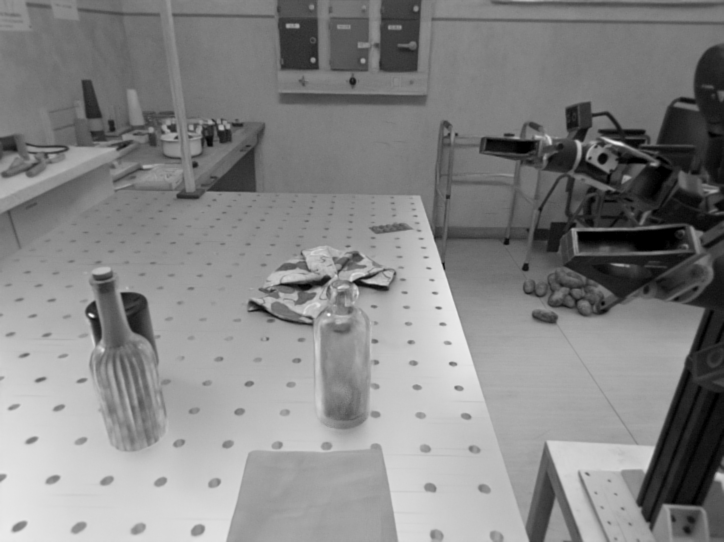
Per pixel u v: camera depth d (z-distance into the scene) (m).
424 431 0.549
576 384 1.935
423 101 2.973
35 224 1.194
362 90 2.863
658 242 0.401
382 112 3.002
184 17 2.786
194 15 2.781
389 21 2.695
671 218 0.793
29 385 0.611
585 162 0.807
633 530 0.820
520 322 2.355
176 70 1.201
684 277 0.398
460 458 0.514
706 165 0.741
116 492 0.470
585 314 2.396
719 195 0.802
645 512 0.836
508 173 3.159
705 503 0.780
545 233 3.047
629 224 2.610
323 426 0.554
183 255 0.979
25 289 0.840
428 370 0.650
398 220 1.186
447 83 2.929
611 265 0.418
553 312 2.347
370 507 0.454
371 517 0.445
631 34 2.812
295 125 3.037
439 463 0.508
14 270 0.906
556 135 3.055
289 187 3.206
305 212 1.230
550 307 2.492
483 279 2.772
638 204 0.819
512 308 2.477
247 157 3.124
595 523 0.842
